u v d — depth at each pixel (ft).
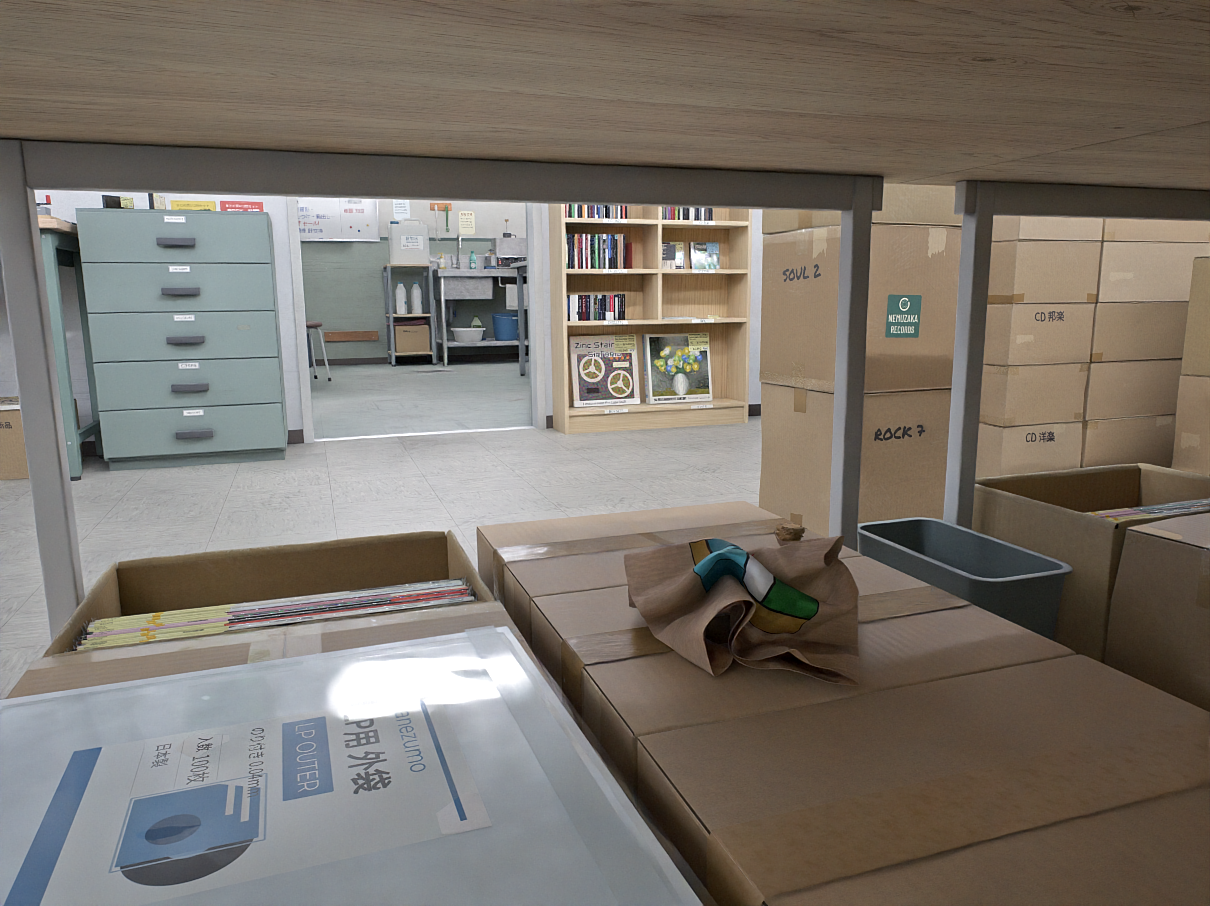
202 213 9.697
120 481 9.310
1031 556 3.242
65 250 9.913
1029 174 3.301
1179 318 9.082
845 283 3.350
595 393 12.681
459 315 26.746
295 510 7.942
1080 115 2.215
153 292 9.610
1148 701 1.750
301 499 8.380
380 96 1.932
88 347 10.434
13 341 2.446
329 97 1.936
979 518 3.747
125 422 9.735
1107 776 1.475
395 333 25.034
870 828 1.337
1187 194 3.823
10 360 10.414
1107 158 2.927
